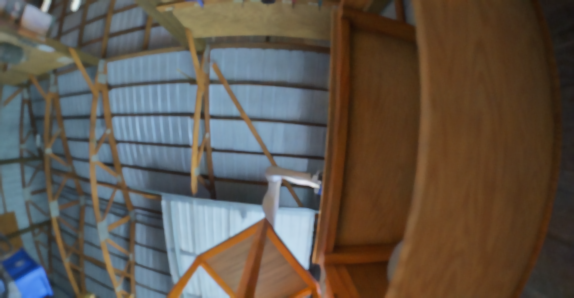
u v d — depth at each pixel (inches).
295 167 145.02
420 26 7.85
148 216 168.38
